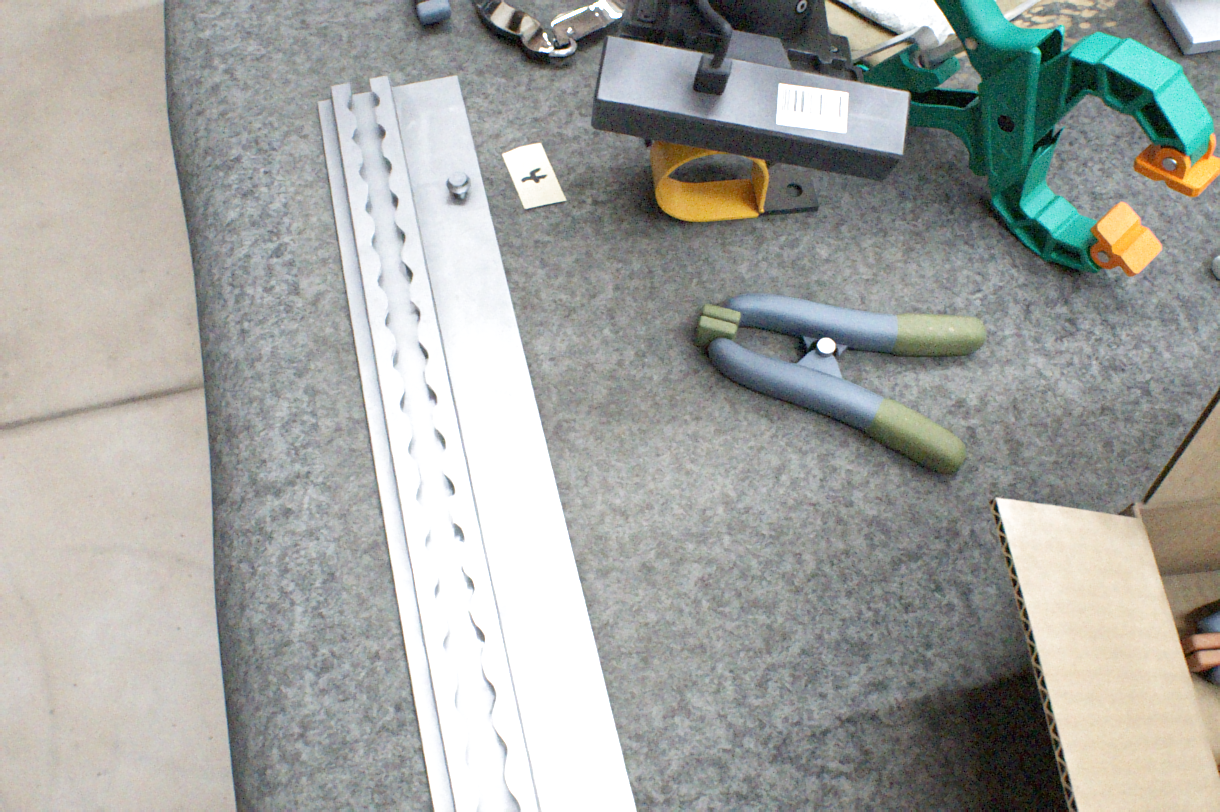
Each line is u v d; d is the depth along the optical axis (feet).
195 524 4.477
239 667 1.672
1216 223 1.995
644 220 1.985
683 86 1.357
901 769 1.557
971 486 1.755
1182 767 1.172
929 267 1.944
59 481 4.557
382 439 1.775
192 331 4.890
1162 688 1.214
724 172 2.036
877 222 1.987
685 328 1.884
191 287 4.995
